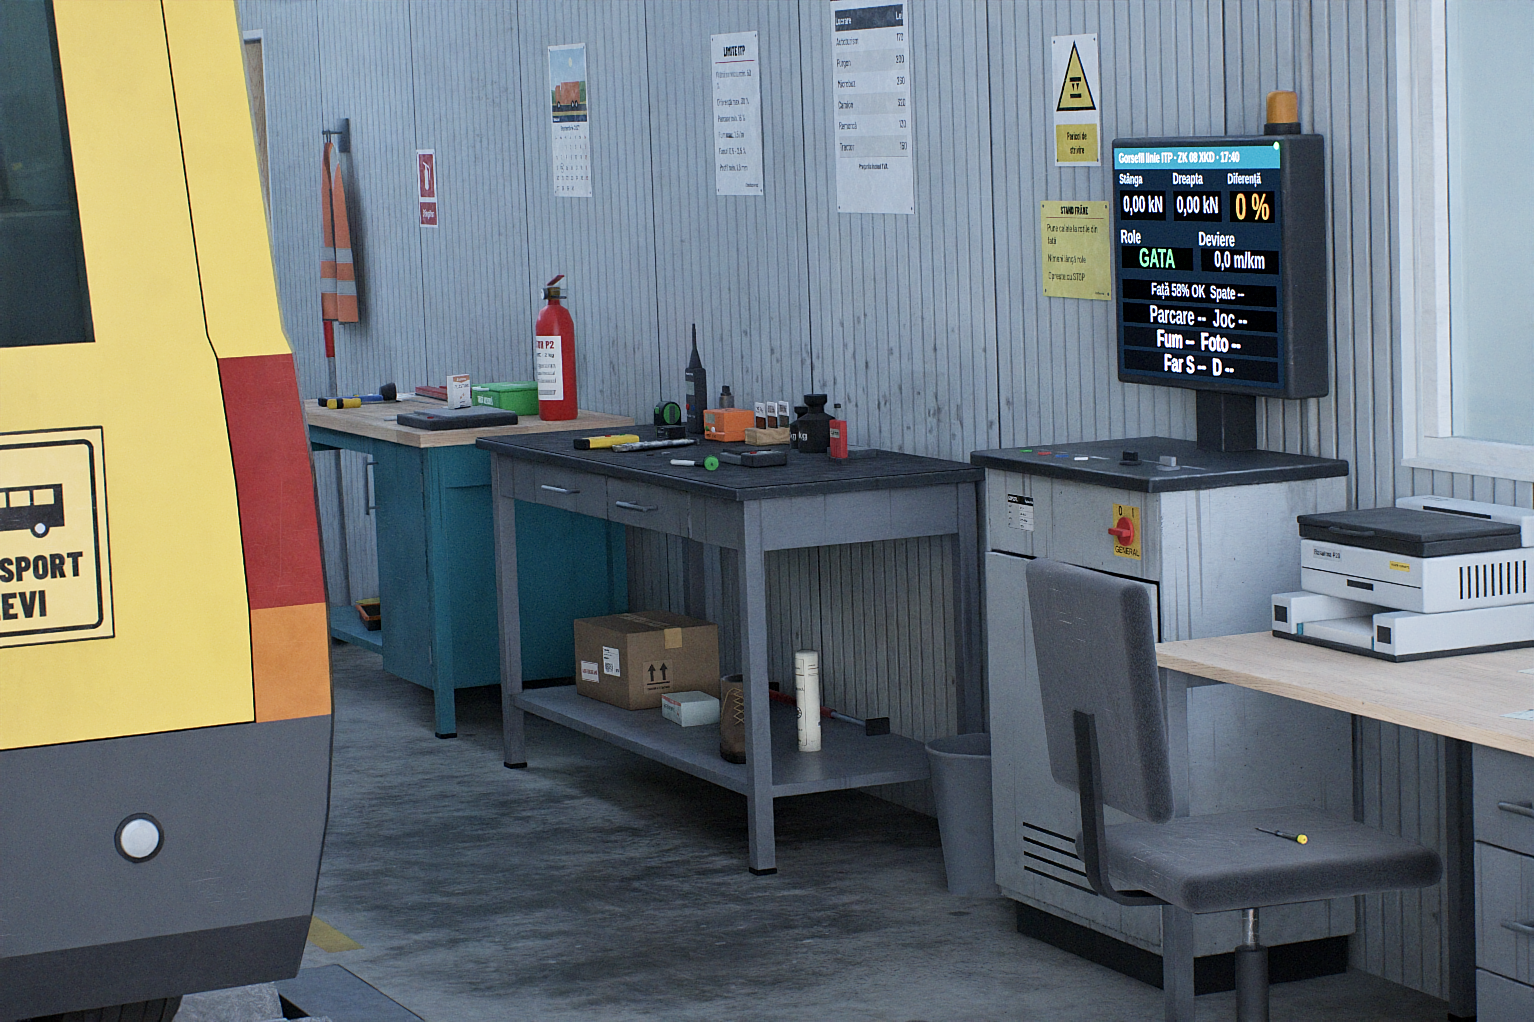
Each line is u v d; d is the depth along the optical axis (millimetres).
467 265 11317
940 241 8319
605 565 10165
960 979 6984
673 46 9666
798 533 7982
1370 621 6179
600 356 10337
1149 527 6683
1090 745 5727
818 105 8863
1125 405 7596
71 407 5308
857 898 7737
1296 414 6991
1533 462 6380
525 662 10089
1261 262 6811
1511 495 6372
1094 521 6872
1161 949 6768
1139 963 6911
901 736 8572
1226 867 5643
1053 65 7758
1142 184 7193
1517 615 6025
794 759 8319
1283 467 6730
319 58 12552
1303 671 5881
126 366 5341
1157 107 7379
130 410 5349
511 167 10883
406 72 11708
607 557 10153
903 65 8414
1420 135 6615
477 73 11091
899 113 8453
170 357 5371
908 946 7276
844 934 7403
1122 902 5771
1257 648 6145
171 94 5345
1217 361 6984
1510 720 5354
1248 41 7043
